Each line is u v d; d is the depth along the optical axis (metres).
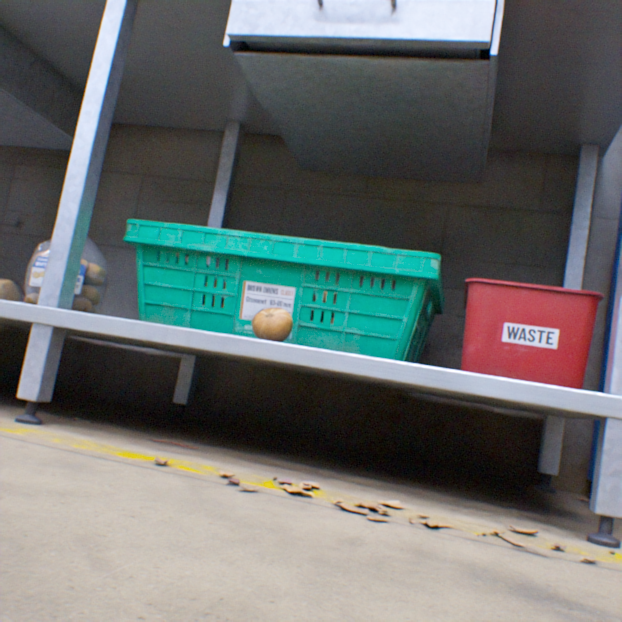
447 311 1.557
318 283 1.082
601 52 1.091
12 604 0.324
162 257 1.156
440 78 1.028
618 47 1.067
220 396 1.659
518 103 1.323
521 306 0.970
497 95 1.305
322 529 0.627
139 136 1.836
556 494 1.343
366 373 0.901
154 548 0.470
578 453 1.441
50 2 1.231
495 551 0.667
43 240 1.858
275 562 0.487
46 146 1.743
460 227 1.582
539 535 0.810
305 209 1.685
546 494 1.320
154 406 1.698
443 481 1.225
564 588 0.557
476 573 0.560
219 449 1.106
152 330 0.989
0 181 1.926
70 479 0.662
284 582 0.443
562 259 1.514
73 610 0.332
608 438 0.822
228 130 1.672
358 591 0.451
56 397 1.615
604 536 0.812
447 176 1.449
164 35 1.293
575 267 1.418
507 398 0.853
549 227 1.532
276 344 0.939
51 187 1.879
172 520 0.562
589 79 1.184
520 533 0.801
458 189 1.598
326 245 1.066
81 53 1.432
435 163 1.384
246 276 1.116
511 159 1.578
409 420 1.538
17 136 1.697
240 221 1.723
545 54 1.130
